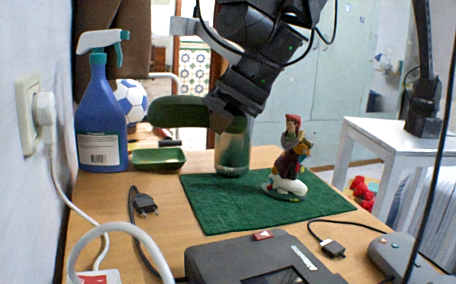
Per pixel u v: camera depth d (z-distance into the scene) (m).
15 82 0.244
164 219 0.437
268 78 0.392
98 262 0.312
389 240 0.376
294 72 2.119
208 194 0.511
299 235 0.424
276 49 0.370
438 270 0.342
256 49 0.360
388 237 0.383
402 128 0.931
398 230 1.222
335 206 0.498
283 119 2.222
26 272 0.227
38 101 0.281
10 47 0.226
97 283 0.247
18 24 0.242
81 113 0.514
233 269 0.283
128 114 1.172
